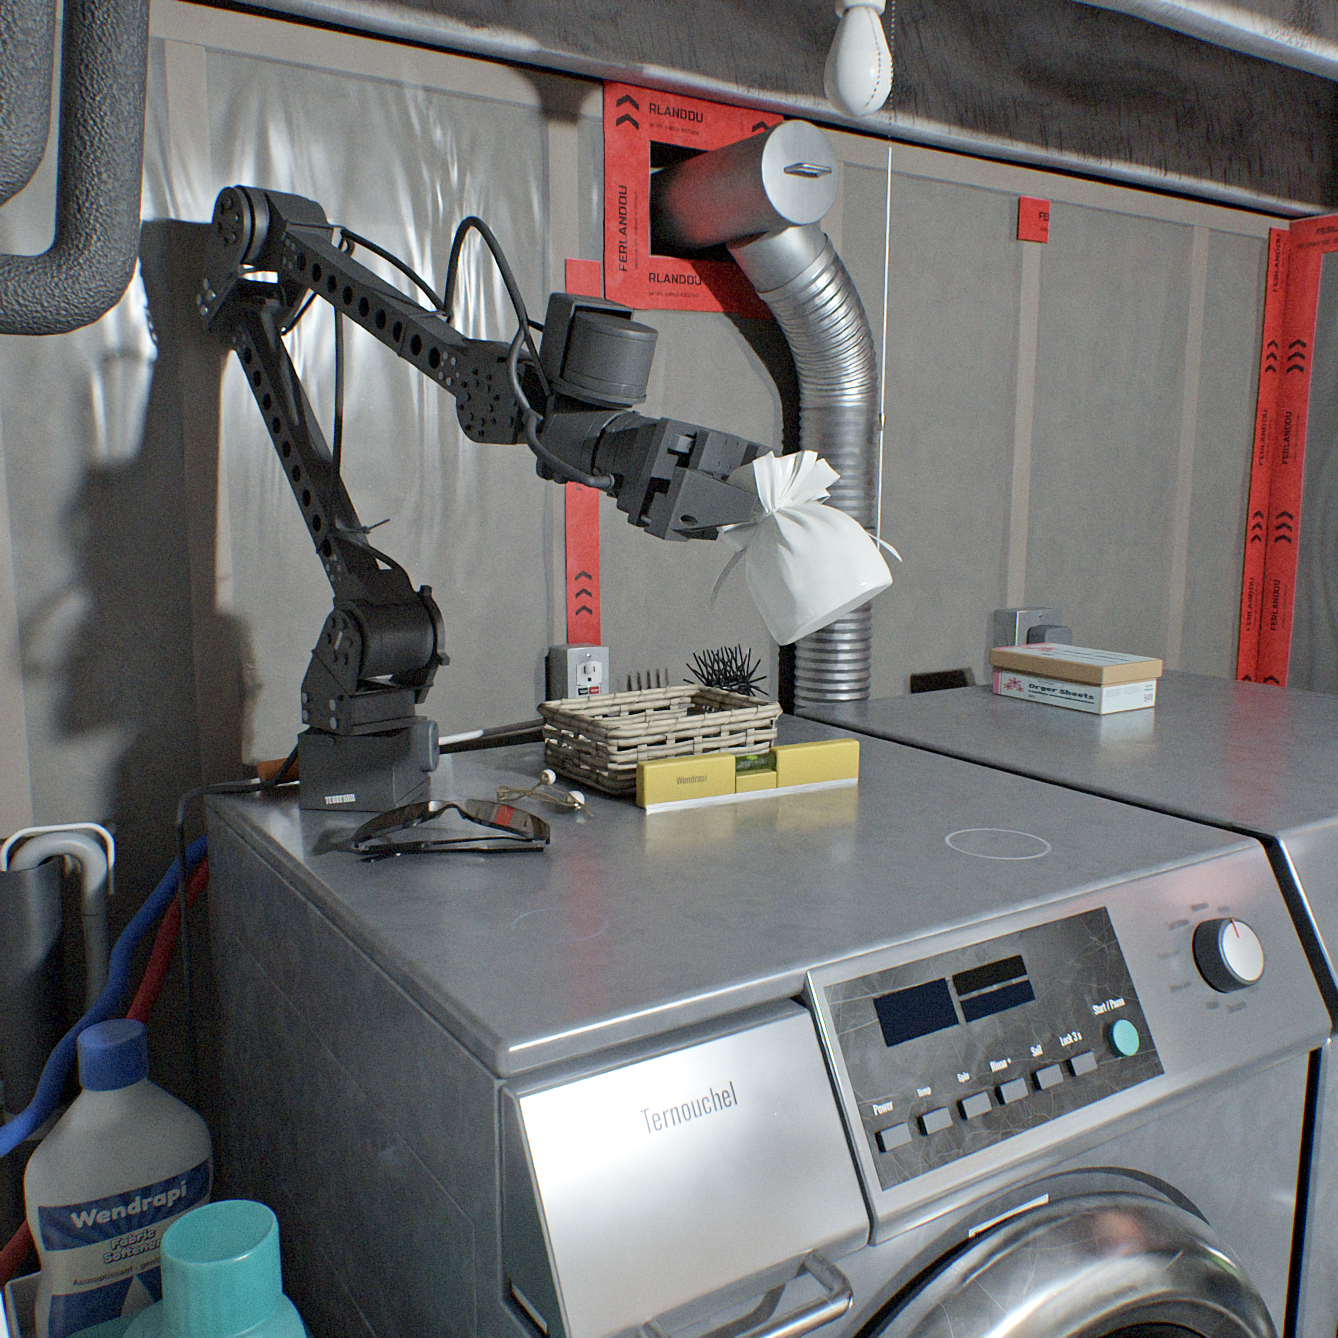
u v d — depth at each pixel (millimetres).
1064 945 871
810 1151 716
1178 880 954
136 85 587
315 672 1086
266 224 1100
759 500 780
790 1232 692
